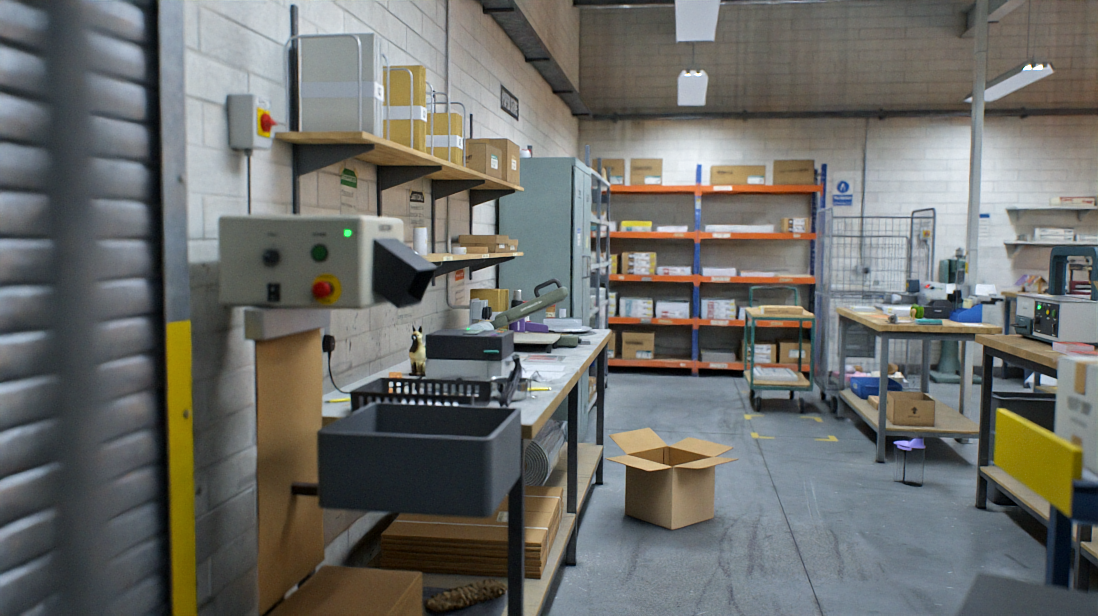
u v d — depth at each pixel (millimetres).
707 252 9380
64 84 191
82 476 198
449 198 4242
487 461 1913
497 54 5359
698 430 6315
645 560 3713
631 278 8886
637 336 8961
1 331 1417
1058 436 1982
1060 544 2112
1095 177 8739
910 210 9033
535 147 6792
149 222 1797
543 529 3041
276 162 2492
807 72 9094
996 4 7978
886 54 8963
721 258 9362
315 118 2529
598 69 9423
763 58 9152
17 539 1454
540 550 2908
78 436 197
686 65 9278
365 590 2221
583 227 5729
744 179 8692
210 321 2154
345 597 2176
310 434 2290
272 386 2061
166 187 1810
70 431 197
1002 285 8945
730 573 3574
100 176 197
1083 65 8685
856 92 9033
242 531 2333
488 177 3963
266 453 2049
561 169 5277
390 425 2326
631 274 8927
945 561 3728
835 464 5367
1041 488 1851
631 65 9366
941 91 8906
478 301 4221
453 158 3417
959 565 3682
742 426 6467
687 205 9378
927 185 8990
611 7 9342
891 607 3249
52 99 191
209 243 2141
